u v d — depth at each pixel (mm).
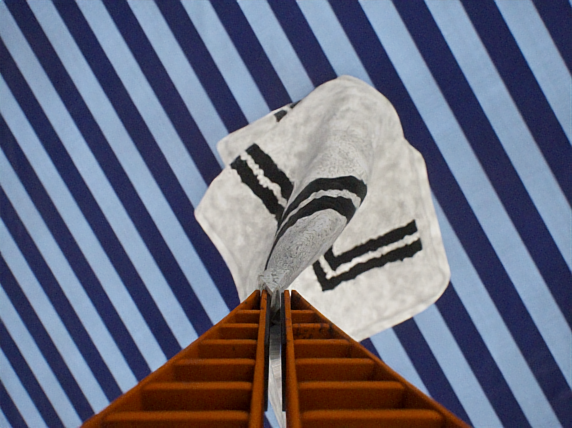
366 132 211
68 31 341
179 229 348
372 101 239
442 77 294
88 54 341
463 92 293
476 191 300
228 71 321
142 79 335
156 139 340
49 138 358
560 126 285
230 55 319
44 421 402
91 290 372
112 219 358
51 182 364
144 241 355
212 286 350
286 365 92
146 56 332
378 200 304
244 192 257
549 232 295
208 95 327
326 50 306
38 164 364
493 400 319
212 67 323
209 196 274
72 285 375
